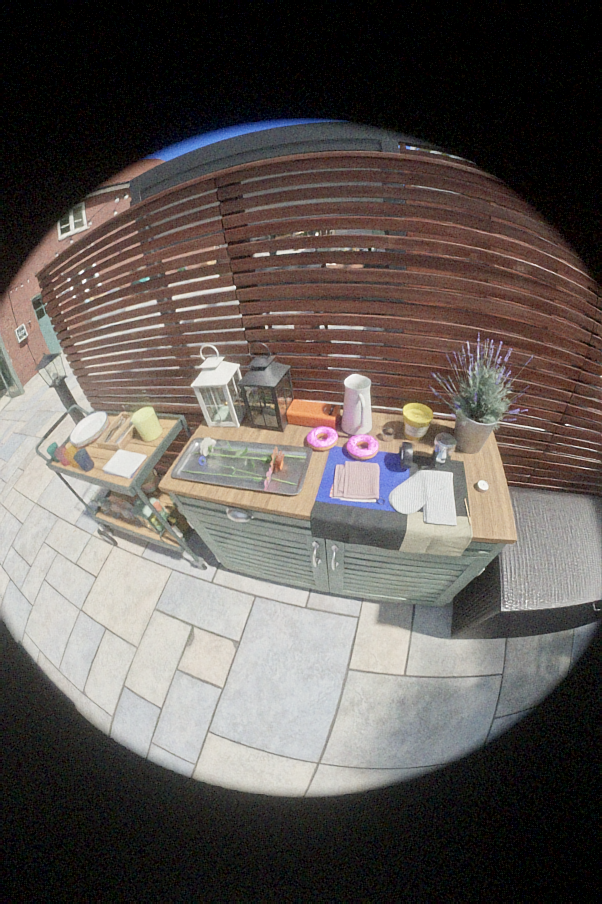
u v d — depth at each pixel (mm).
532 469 1156
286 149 1215
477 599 1002
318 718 1001
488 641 1131
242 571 1467
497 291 698
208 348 1160
